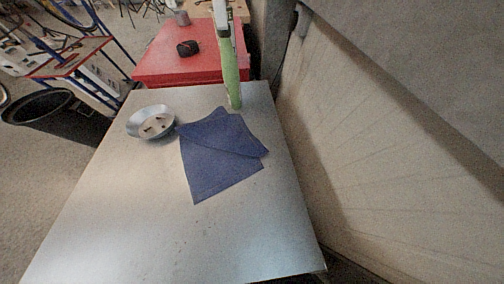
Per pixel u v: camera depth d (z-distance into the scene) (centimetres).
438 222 17.6
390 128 22.1
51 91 104.2
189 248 23.0
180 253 22.7
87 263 22.0
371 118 25.2
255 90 46.5
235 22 75.0
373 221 27.3
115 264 21.9
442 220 17.3
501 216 13.2
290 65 60.6
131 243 23.4
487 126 7.4
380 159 24.4
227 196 27.6
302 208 26.4
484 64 7.3
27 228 95.1
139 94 45.3
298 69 52.9
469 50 7.7
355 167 30.3
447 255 17.2
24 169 119.1
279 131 36.8
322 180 44.6
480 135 7.7
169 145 34.3
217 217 25.5
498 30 6.8
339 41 30.8
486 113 7.4
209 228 24.6
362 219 30.0
